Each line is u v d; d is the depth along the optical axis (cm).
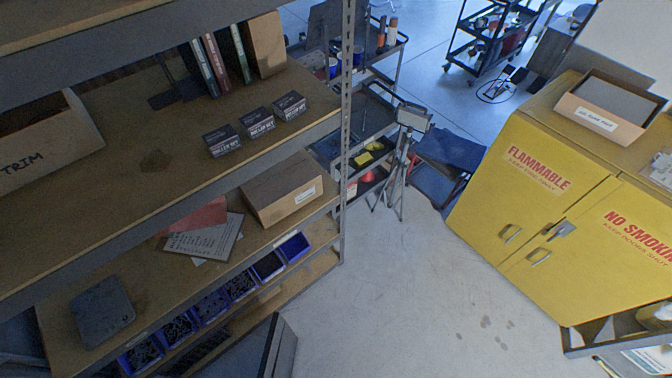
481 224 188.5
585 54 143.3
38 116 92.5
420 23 388.3
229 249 123.0
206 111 96.2
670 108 129.8
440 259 212.9
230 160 84.8
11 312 68.8
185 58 100.0
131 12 47.2
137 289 115.1
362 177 223.5
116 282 114.9
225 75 96.2
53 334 106.8
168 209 78.3
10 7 46.8
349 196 209.1
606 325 169.1
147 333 111.3
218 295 149.9
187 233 127.3
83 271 74.1
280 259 156.8
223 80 96.9
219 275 117.5
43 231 73.4
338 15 166.3
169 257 122.0
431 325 189.2
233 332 179.8
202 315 145.5
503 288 201.0
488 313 192.5
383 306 196.0
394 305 196.2
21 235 72.9
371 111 183.6
